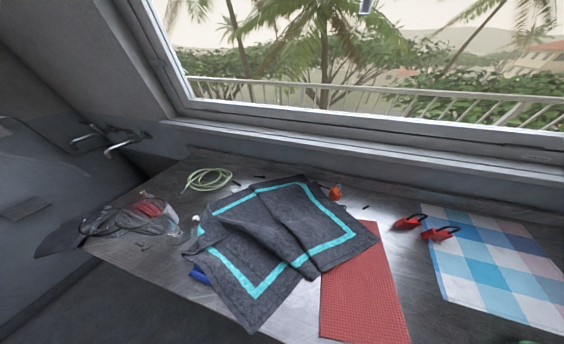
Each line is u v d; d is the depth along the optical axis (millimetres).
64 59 556
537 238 432
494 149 407
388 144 475
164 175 643
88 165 909
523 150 389
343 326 295
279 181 608
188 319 893
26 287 843
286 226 433
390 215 491
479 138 399
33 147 724
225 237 423
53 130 760
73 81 634
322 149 483
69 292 990
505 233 443
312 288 344
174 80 541
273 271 364
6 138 659
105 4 399
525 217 464
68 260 963
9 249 755
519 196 437
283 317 307
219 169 655
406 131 440
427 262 385
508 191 435
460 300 327
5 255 750
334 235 430
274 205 502
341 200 539
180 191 559
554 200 416
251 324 297
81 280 1041
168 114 626
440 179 471
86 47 489
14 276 795
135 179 1158
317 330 293
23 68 644
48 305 941
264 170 668
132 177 1136
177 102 613
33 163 738
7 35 550
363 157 461
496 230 450
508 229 453
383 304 319
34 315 903
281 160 622
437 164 408
